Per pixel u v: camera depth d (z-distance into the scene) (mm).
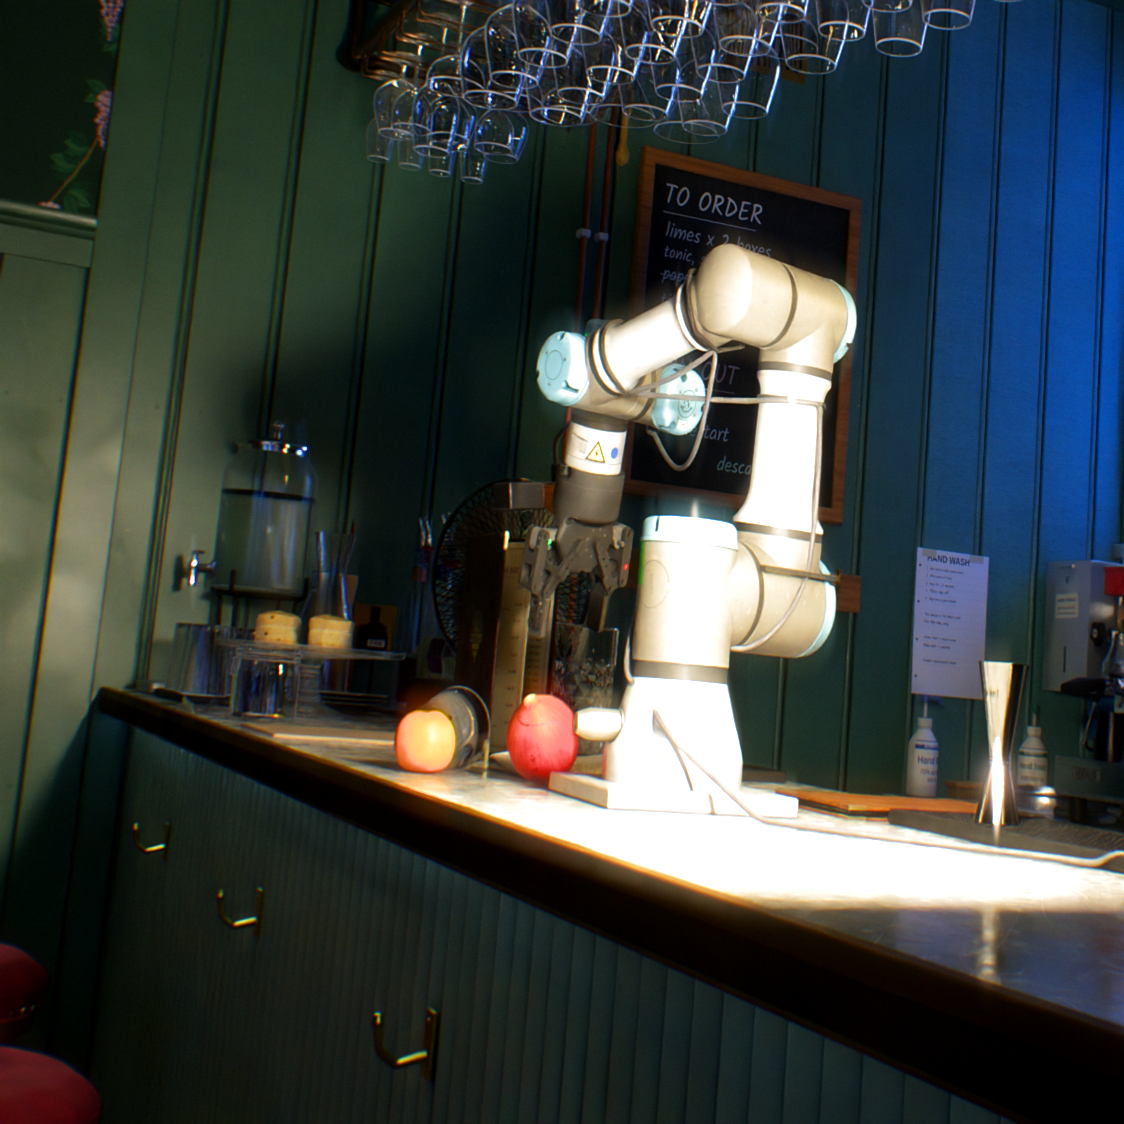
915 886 1074
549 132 3814
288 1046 1942
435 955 1534
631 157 3906
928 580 4175
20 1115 1663
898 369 4200
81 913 3192
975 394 4304
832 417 4081
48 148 3302
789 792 1685
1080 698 4372
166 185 3402
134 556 3302
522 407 3717
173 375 3374
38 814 3160
